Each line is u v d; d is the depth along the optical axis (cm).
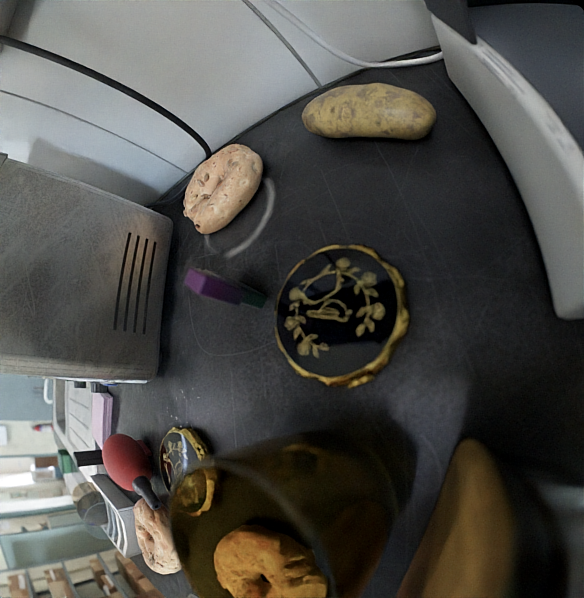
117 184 28.0
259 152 20.0
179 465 20.6
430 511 10.0
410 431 11.3
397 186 12.2
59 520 204.9
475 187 9.3
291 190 17.2
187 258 25.1
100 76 9.4
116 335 20.9
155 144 22.3
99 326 19.6
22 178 12.6
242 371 18.7
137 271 22.5
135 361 22.3
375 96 9.5
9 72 6.7
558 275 5.7
